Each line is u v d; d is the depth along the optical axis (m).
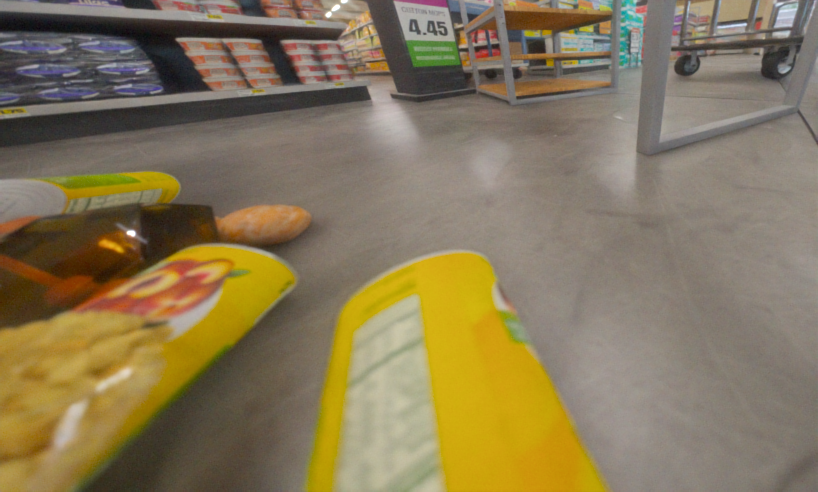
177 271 0.127
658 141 0.361
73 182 0.216
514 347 0.092
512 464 0.061
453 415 0.068
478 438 0.064
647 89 0.331
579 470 0.065
